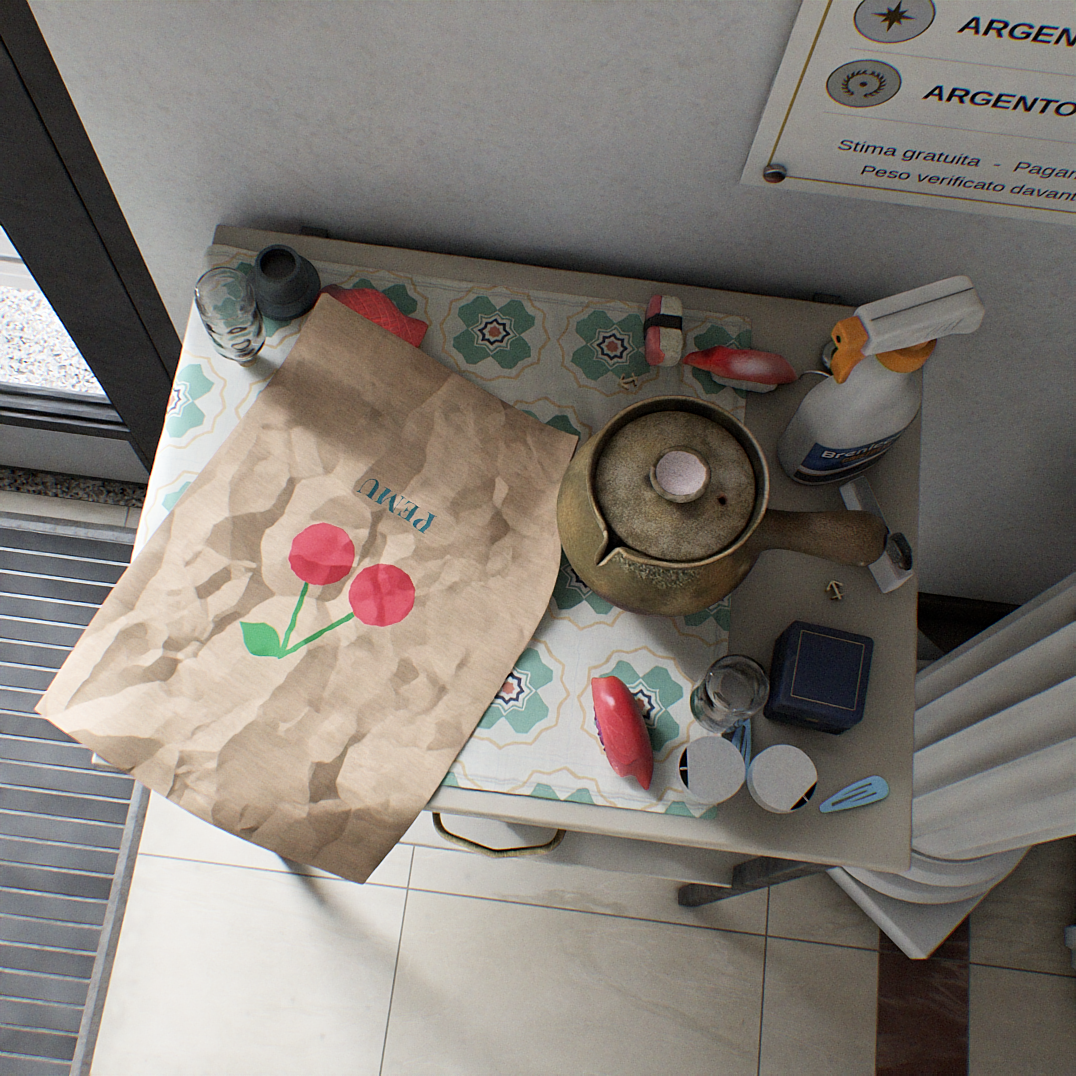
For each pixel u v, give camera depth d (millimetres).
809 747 885
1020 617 1190
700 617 911
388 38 807
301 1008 1565
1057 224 903
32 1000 1555
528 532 924
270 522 921
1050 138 794
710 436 830
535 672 894
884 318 741
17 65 917
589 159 898
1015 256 945
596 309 987
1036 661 1069
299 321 974
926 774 1343
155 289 1208
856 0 707
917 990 1598
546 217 973
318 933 1593
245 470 933
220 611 898
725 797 834
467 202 967
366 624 899
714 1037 1572
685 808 868
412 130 892
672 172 900
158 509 921
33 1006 1551
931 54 739
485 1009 1572
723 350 959
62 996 1555
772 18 750
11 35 887
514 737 878
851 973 1602
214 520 919
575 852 1297
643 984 1588
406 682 887
